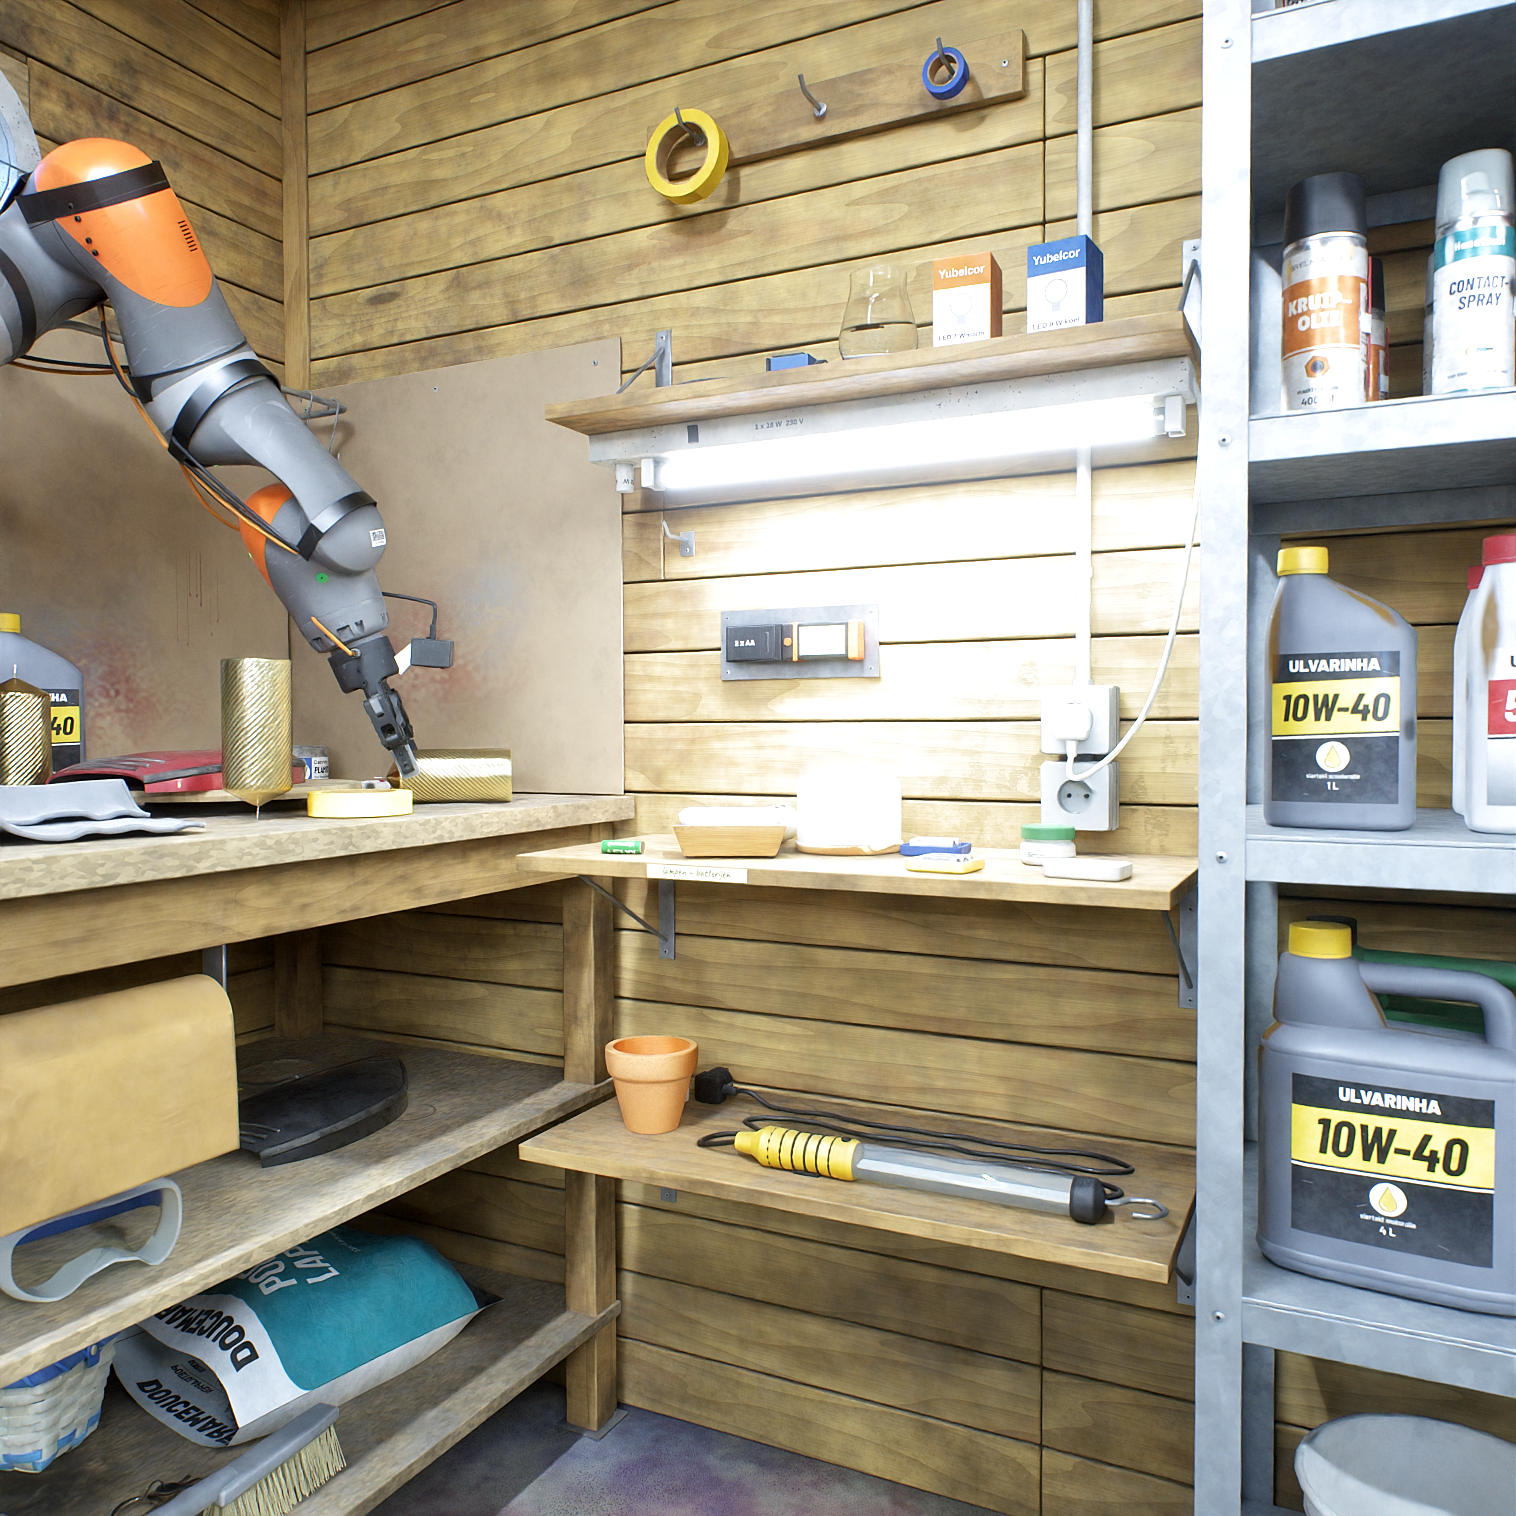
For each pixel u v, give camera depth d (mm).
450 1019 1810
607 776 1662
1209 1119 948
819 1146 1270
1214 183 929
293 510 1372
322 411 1832
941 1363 1480
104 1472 1281
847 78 1471
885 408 1313
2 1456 1254
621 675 1648
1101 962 1382
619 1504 1475
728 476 1422
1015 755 1419
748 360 1562
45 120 1570
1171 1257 1084
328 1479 1267
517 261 1720
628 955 1667
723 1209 1610
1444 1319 906
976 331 1234
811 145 1507
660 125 1537
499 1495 1493
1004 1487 1449
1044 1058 1414
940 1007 1469
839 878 1196
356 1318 1420
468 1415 1384
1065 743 1335
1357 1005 967
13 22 1531
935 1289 1481
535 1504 1475
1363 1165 944
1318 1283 965
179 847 1013
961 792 1449
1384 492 1215
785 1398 1577
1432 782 1229
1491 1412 1221
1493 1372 869
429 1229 1839
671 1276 1649
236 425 1330
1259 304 1274
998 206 1412
